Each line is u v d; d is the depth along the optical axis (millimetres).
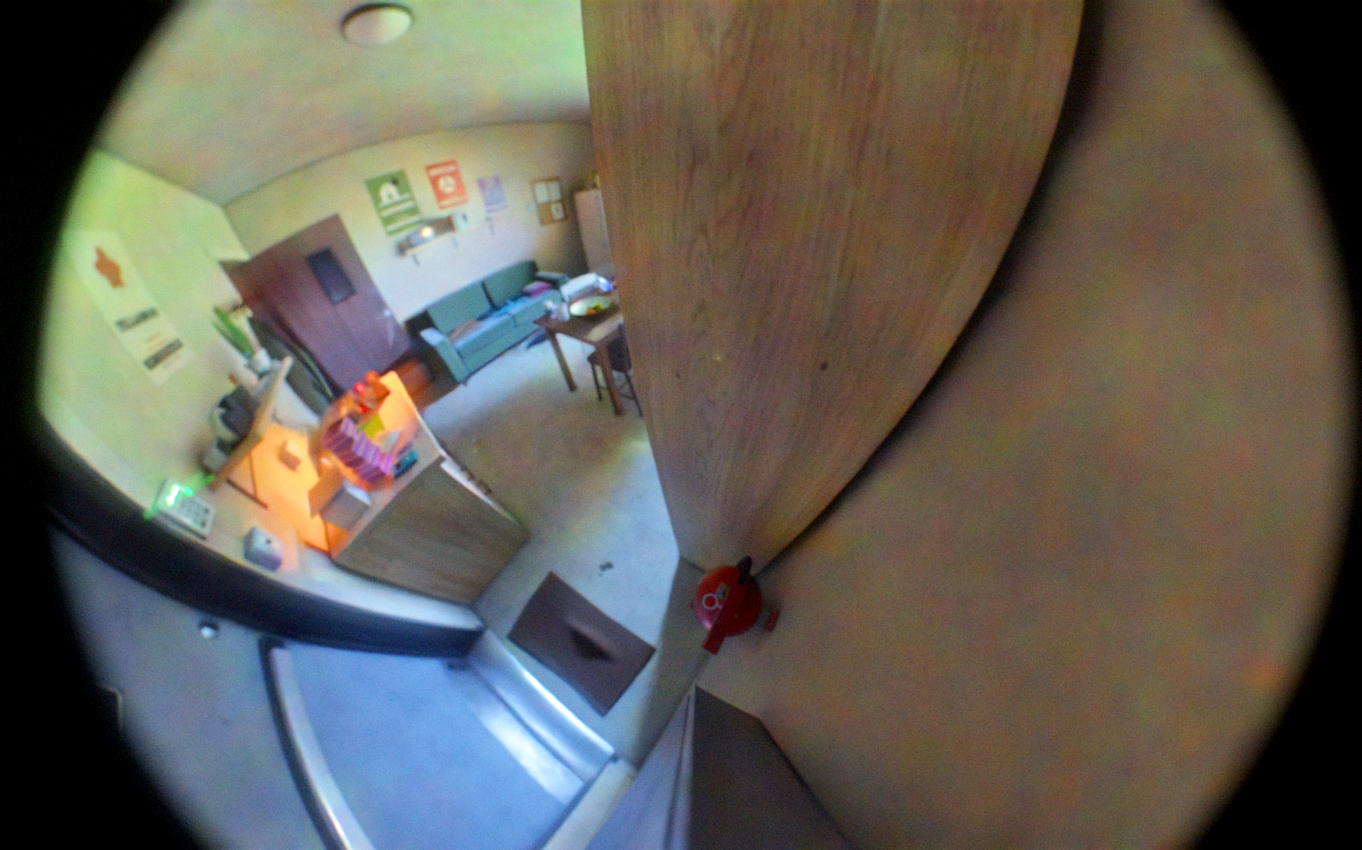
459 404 2219
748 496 517
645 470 1771
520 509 1532
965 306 152
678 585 1270
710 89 139
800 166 154
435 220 1942
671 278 281
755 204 190
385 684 400
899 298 179
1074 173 57
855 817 51
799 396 298
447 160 1727
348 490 553
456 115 1350
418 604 746
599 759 663
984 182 98
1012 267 126
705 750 105
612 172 223
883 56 80
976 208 111
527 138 2289
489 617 1062
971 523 114
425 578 828
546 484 1671
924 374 203
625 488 1674
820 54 95
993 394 131
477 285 2453
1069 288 74
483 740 500
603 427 2034
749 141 157
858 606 194
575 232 3601
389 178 1357
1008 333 126
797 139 142
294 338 1097
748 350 294
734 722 178
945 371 210
